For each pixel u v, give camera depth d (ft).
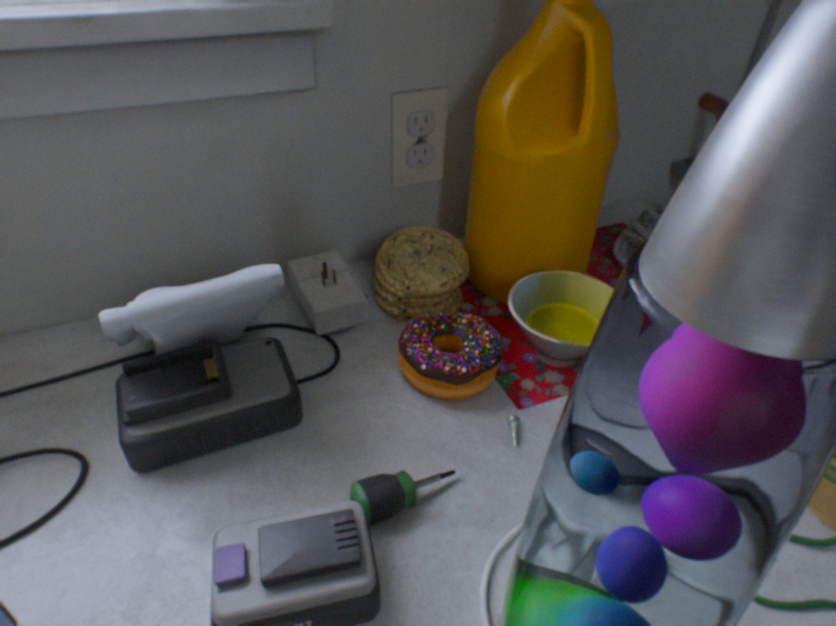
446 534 1.576
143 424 1.639
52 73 1.693
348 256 2.522
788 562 1.550
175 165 2.017
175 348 1.775
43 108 1.734
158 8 1.640
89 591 1.443
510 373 2.037
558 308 2.131
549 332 2.029
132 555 1.512
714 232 0.391
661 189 3.063
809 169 0.346
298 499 1.644
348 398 1.933
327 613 1.315
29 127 1.788
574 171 1.946
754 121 0.364
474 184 2.165
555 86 1.900
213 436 1.695
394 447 1.787
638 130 2.761
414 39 2.089
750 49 2.744
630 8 2.365
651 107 2.710
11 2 1.620
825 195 0.347
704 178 0.399
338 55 2.017
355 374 2.017
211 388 1.667
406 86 2.179
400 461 1.749
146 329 1.461
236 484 1.675
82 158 1.893
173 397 1.636
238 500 1.637
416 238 2.180
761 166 0.362
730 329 0.400
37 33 1.558
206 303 1.493
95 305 2.200
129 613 1.406
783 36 0.356
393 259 2.124
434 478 1.659
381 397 1.940
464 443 1.806
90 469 1.703
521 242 2.120
